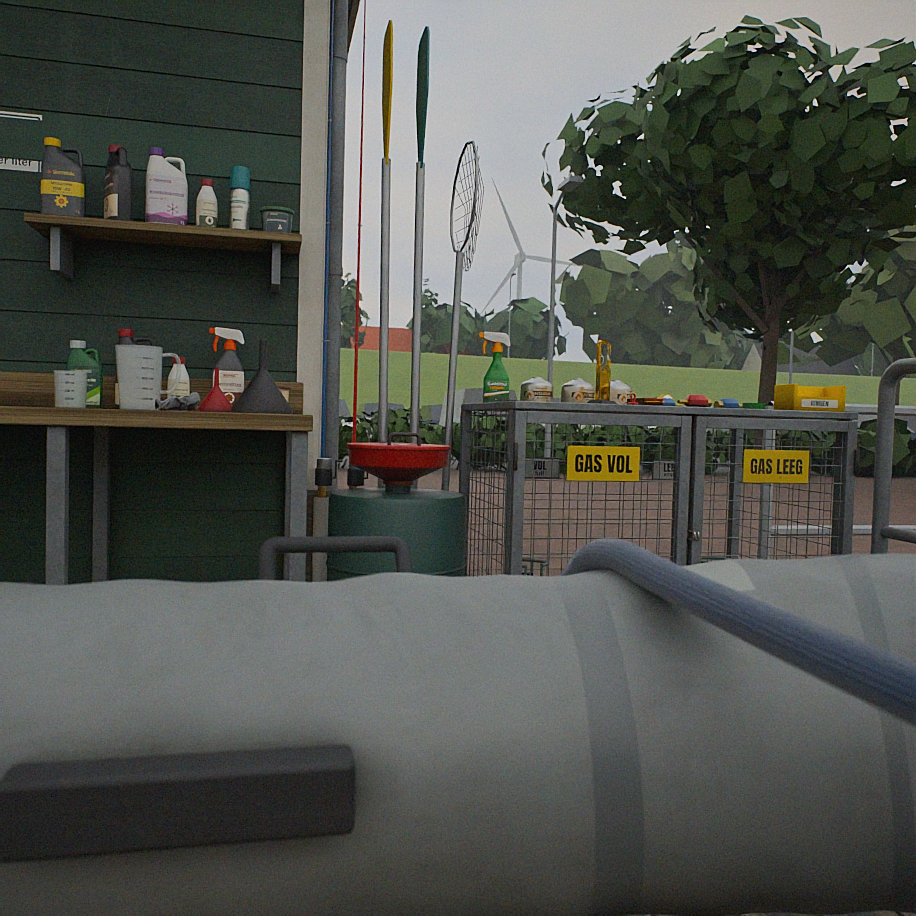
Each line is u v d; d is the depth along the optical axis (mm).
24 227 2359
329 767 597
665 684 711
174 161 2348
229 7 2455
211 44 2449
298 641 694
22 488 2387
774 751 681
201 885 618
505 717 684
